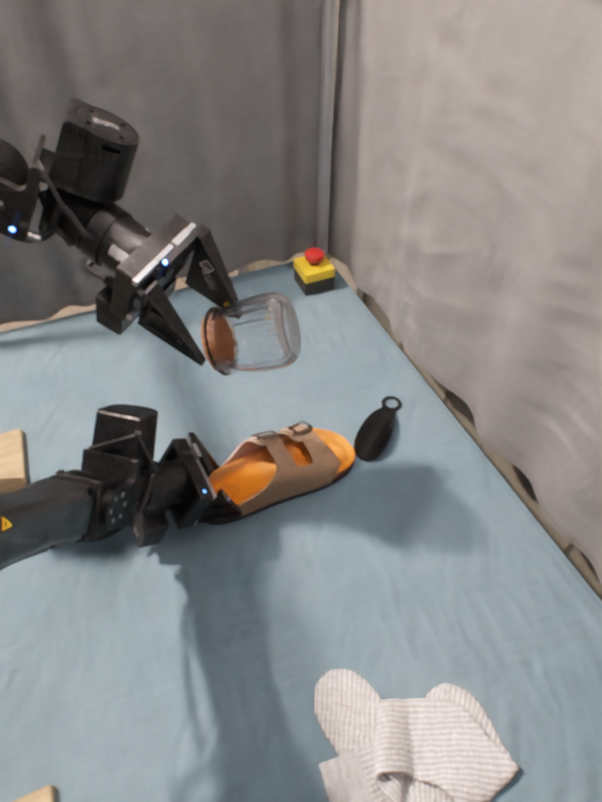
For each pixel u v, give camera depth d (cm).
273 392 96.3
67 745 60.3
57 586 72.6
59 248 102.5
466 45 65.3
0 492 81.2
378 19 81.3
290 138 105.5
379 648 67.0
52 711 62.5
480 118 67.4
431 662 65.8
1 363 101.8
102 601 71.2
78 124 44.6
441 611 70.0
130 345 105.0
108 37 83.0
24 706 62.9
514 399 78.1
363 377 98.7
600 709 62.3
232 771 58.5
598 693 63.4
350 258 118.5
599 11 50.7
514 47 59.9
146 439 62.3
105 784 57.8
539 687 63.9
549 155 61.2
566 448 72.0
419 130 80.7
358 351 103.4
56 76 84.1
